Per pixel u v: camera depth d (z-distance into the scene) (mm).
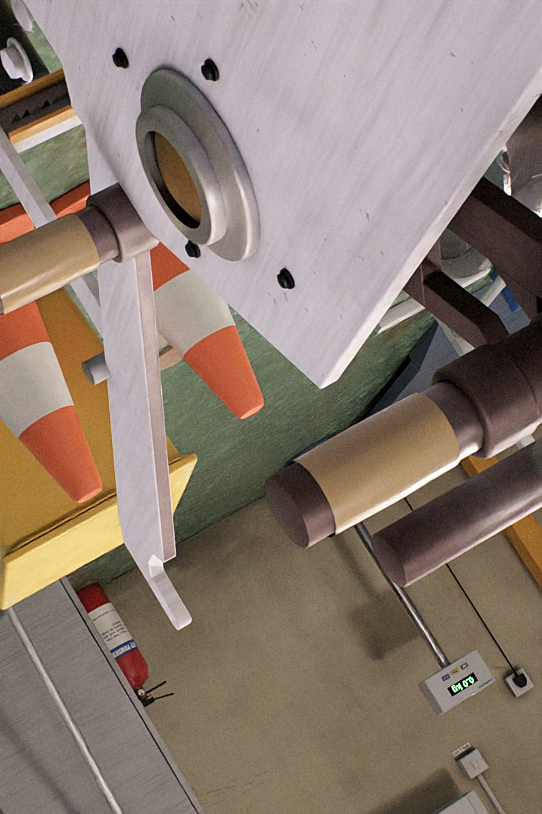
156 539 1415
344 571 7653
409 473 760
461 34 672
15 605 4977
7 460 3416
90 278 1317
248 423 6041
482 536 689
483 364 775
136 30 936
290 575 7605
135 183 1043
